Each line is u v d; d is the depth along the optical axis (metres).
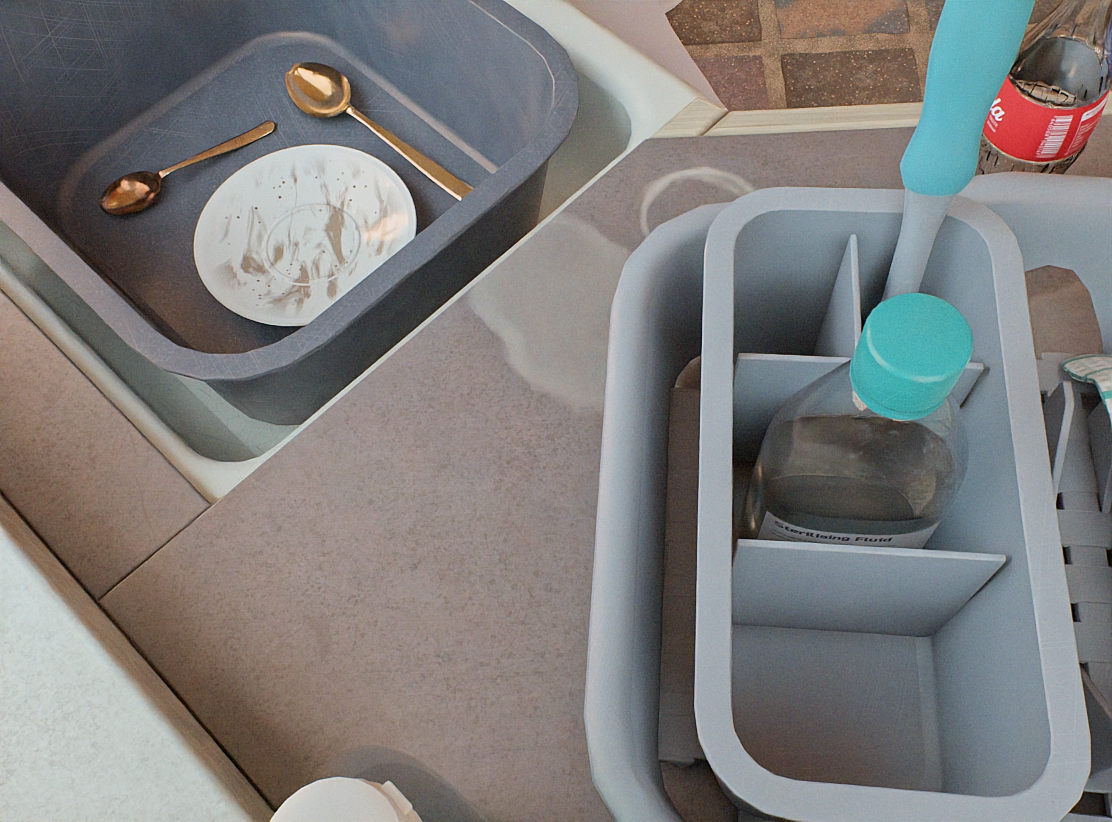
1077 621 0.497
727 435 0.411
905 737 0.469
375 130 0.783
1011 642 0.395
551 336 0.586
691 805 0.475
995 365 0.429
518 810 0.477
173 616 0.524
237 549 0.538
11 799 0.410
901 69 1.907
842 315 0.472
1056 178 0.484
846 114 0.647
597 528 0.440
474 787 0.483
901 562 0.406
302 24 0.840
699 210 0.508
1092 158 0.623
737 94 1.899
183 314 0.735
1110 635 0.490
